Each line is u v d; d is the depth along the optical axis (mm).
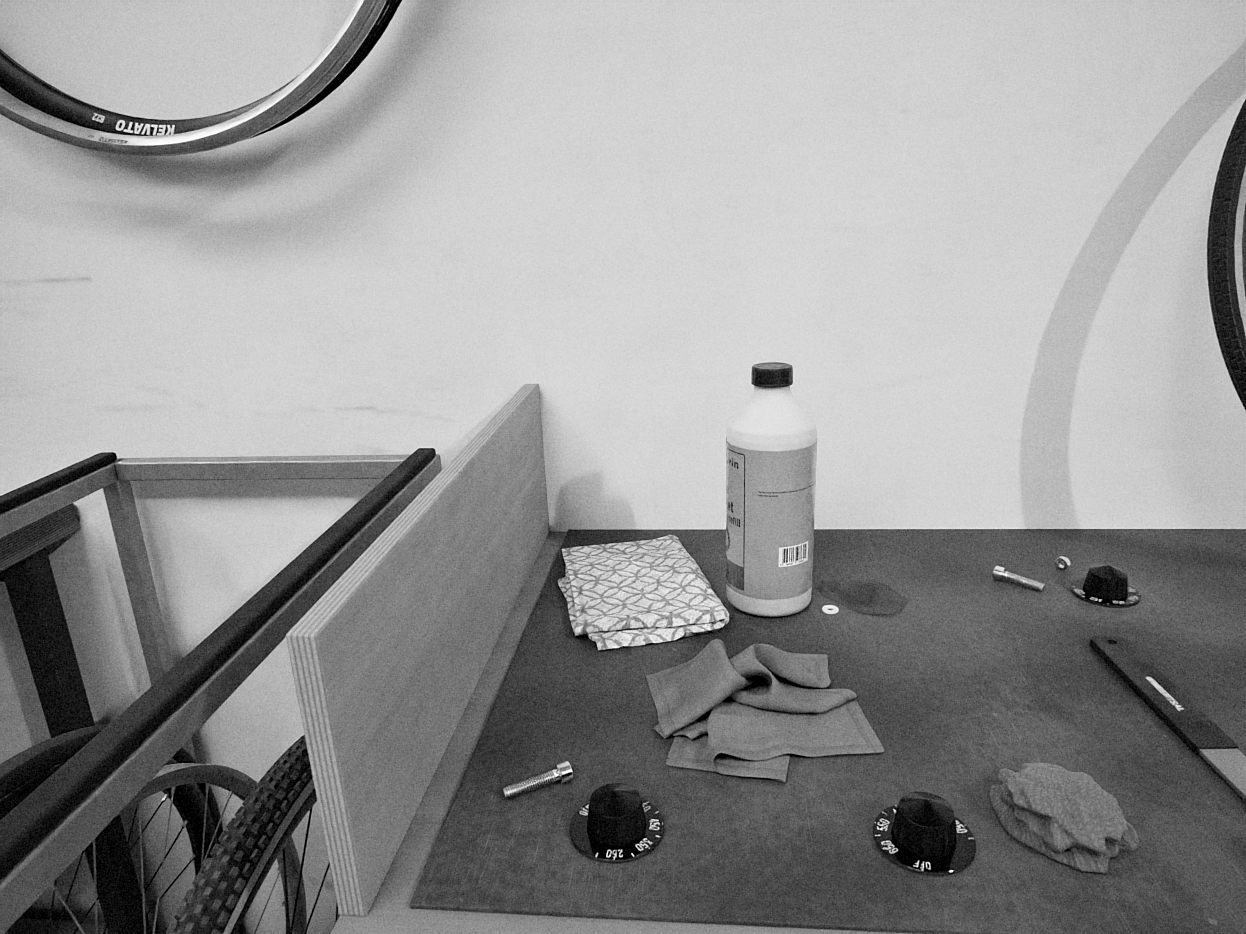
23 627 1147
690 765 633
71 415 1121
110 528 1169
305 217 1005
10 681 1272
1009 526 1035
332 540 770
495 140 956
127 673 1245
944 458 1017
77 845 452
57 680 1170
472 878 537
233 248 1026
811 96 907
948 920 490
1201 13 846
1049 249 930
